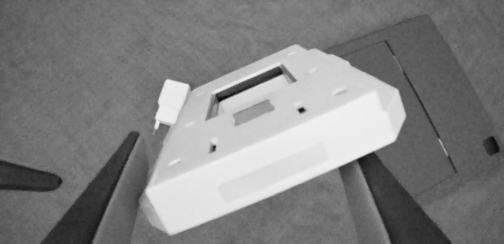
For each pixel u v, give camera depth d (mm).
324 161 99
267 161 98
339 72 125
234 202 100
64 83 506
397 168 454
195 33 532
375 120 96
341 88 109
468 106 482
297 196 460
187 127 143
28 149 474
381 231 80
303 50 190
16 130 482
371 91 96
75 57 519
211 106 165
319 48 526
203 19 540
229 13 543
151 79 509
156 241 440
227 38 530
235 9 546
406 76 497
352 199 105
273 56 212
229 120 127
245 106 136
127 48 524
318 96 111
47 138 480
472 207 454
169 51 523
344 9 549
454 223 447
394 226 79
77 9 547
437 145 464
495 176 467
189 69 514
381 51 507
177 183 98
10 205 448
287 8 547
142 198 112
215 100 179
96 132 484
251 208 455
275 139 96
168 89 479
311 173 99
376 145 98
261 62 210
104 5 548
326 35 533
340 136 97
